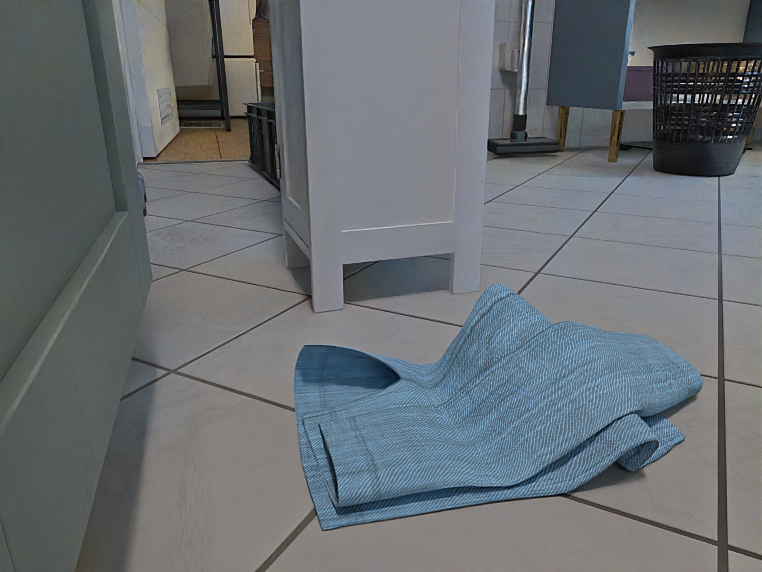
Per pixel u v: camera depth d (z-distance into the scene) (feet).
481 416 1.280
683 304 2.064
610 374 1.221
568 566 0.955
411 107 1.892
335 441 1.195
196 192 4.168
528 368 1.287
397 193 1.972
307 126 1.785
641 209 3.567
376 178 1.929
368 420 1.288
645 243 2.830
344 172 1.886
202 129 9.487
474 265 2.150
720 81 4.406
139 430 1.332
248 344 1.763
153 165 5.488
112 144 1.186
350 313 1.994
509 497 1.102
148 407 1.425
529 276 2.361
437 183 2.010
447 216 2.064
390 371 1.542
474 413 1.299
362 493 1.048
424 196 2.009
